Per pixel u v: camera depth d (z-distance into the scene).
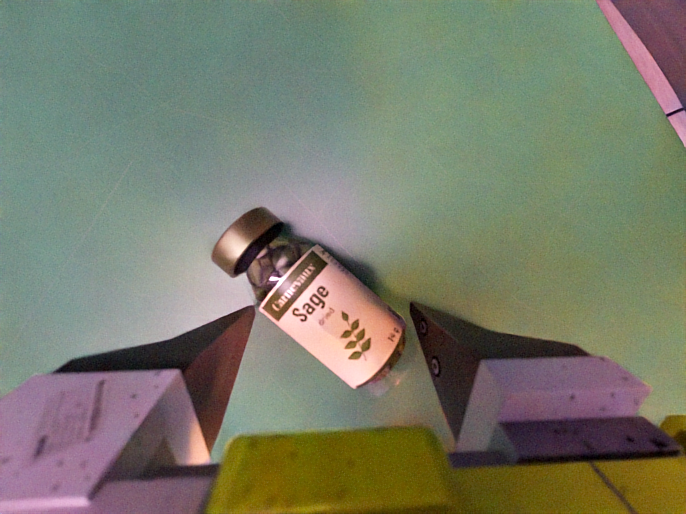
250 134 0.142
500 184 0.140
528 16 0.129
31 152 0.148
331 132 0.140
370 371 0.109
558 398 0.060
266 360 0.158
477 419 0.071
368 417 0.160
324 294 0.108
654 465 0.055
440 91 0.135
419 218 0.144
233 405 0.163
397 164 0.141
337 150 0.141
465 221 0.143
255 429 0.164
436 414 0.158
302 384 0.159
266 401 0.162
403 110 0.137
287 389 0.160
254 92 0.139
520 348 0.077
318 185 0.144
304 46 0.135
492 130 0.137
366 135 0.140
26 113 0.146
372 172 0.142
